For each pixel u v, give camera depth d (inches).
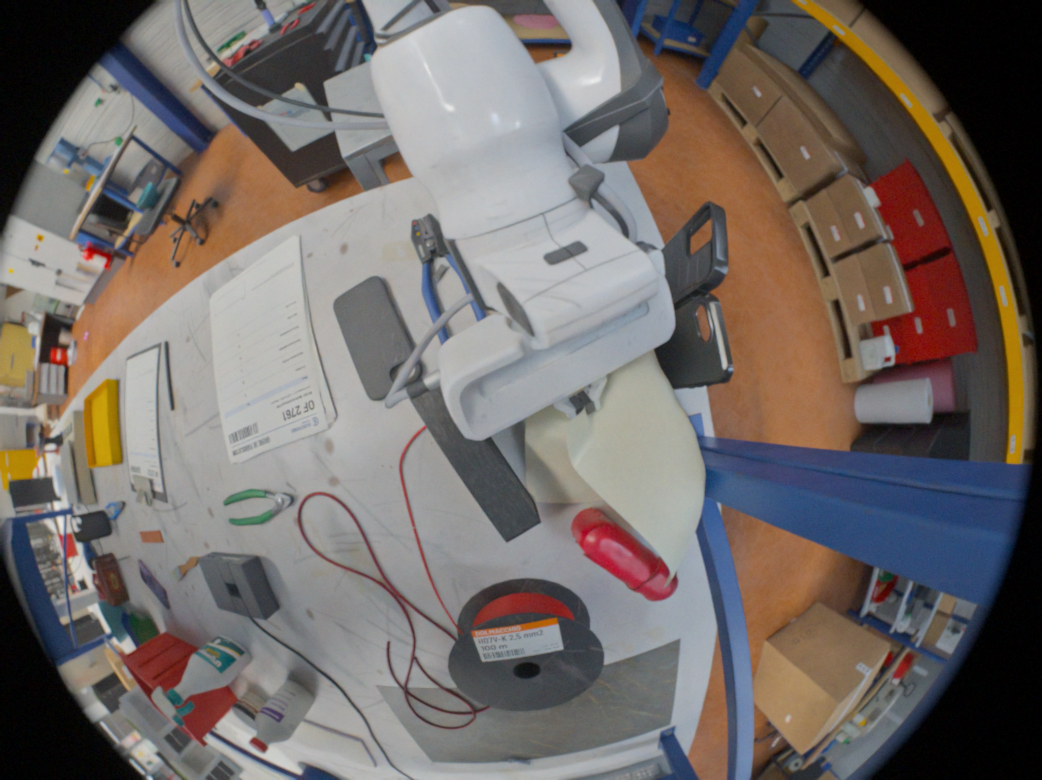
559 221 5.43
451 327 14.25
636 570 11.14
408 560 13.68
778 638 41.70
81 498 10.76
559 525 13.77
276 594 13.47
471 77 3.32
